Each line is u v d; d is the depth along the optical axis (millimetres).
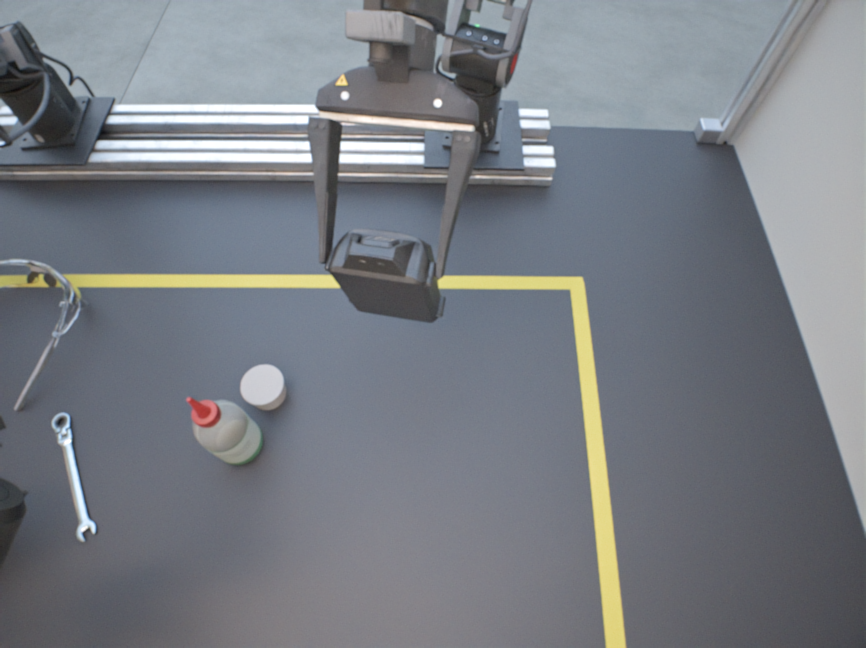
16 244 698
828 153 603
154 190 745
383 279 393
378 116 387
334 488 554
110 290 665
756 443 582
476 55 609
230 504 544
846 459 568
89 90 820
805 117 642
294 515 540
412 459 570
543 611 501
